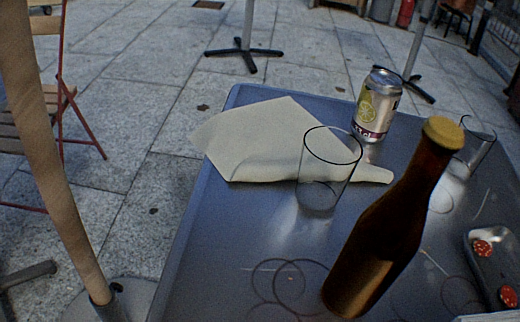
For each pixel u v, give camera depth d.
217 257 0.374
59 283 1.027
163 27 2.814
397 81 0.510
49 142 0.408
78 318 0.888
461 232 0.426
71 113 1.767
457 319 0.222
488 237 0.414
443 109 2.245
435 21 4.226
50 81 2.015
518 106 2.234
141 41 2.555
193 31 2.781
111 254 1.154
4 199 1.257
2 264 1.028
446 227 0.432
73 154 1.523
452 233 0.424
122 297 0.966
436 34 3.793
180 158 1.580
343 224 0.427
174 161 1.561
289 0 3.861
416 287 0.357
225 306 0.329
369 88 0.508
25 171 1.400
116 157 1.541
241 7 3.426
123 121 1.752
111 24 2.828
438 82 2.605
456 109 2.280
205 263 0.367
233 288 0.347
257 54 2.524
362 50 2.868
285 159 0.502
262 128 0.561
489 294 0.322
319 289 0.353
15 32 0.300
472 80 2.803
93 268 0.595
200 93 2.026
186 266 0.361
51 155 0.418
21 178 1.363
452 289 0.354
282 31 2.974
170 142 1.660
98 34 2.638
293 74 2.332
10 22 0.289
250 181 0.463
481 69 3.117
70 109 1.795
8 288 0.963
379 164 0.525
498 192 0.499
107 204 1.327
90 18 2.946
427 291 0.353
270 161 0.490
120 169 1.485
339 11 3.773
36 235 1.157
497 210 0.465
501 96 2.658
